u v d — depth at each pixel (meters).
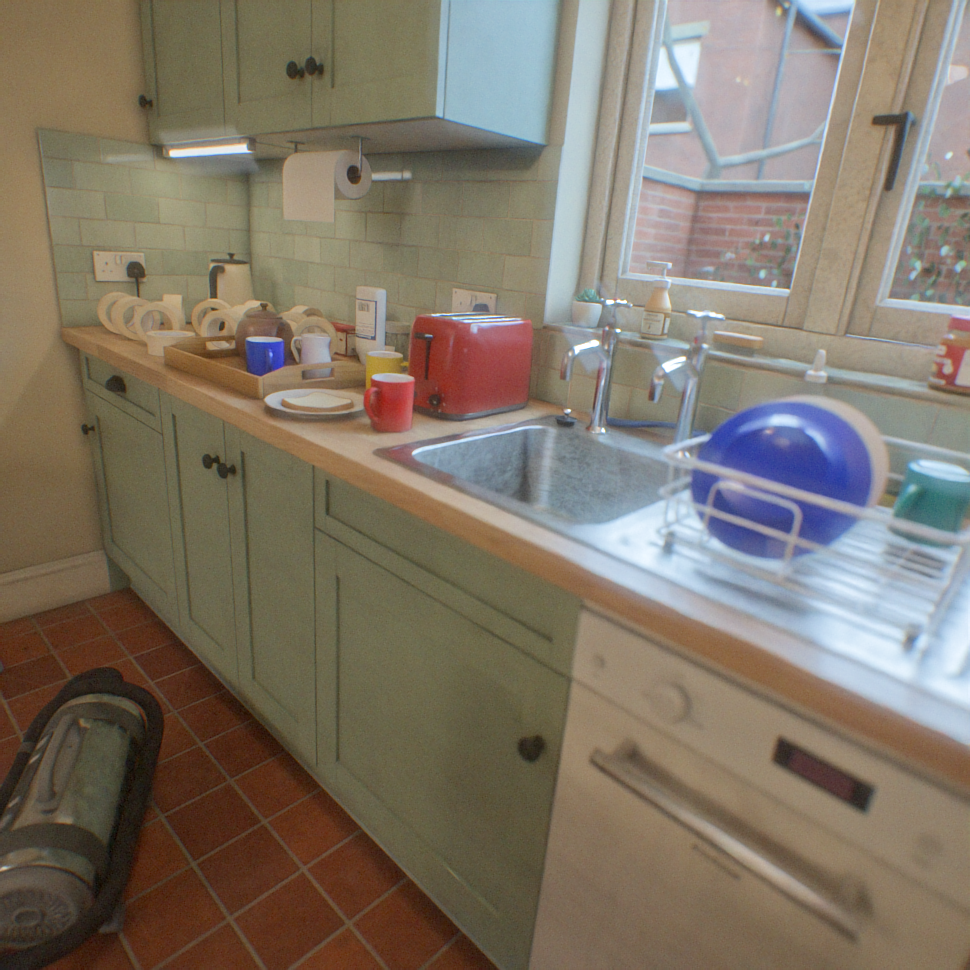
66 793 1.170
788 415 0.777
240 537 1.456
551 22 1.295
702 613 0.664
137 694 1.529
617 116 1.392
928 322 1.097
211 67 1.658
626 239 1.467
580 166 1.421
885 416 1.047
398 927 1.255
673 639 0.679
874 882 0.609
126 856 1.163
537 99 1.328
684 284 1.381
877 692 0.560
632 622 0.711
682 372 1.100
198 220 2.151
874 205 1.101
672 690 0.703
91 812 1.167
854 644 0.626
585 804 0.853
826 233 1.160
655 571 0.736
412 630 1.082
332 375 1.458
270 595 1.426
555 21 1.302
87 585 2.222
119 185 1.960
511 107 1.285
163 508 1.760
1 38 1.677
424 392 1.304
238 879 1.320
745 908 0.713
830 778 0.614
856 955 0.634
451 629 0.997
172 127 1.866
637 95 1.370
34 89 1.756
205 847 1.382
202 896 1.279
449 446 1.146
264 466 1.330
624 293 1.482
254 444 1.325
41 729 1.415
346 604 1.211
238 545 1.472
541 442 1.311
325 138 1.555
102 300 1.891
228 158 2.117
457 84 1.178
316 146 1.717
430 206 1.658
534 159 1.415
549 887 0.936
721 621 0.652
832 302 1.175
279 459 1.265
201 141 1.807
